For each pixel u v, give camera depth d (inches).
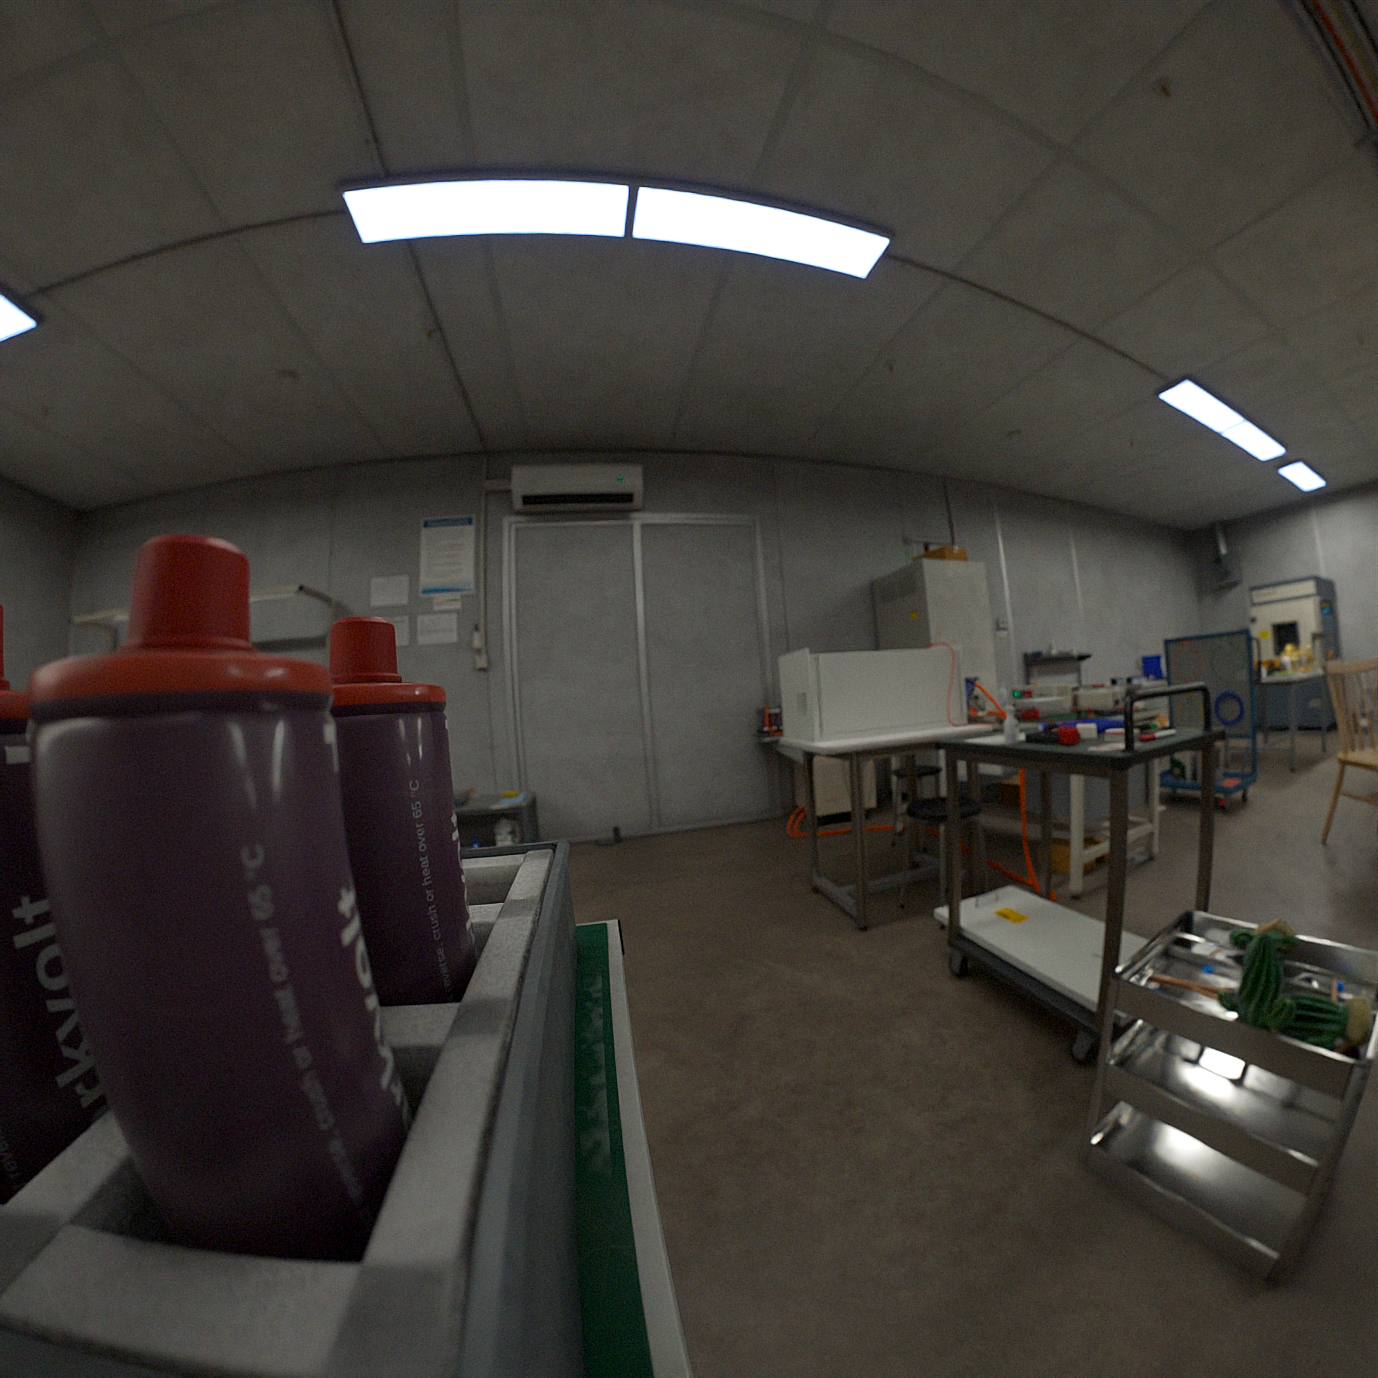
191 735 1.99
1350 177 33.42
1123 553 221.81
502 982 5.42
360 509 124.77
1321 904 47.42
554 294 80.91
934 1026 48.67
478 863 10.63
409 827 5.34
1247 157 39.54
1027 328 95.64
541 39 34.11
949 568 148.22
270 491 115.05
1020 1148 29.81
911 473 181.26
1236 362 91.88
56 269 28.82
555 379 108.69
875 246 73.70
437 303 75.38
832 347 106.98
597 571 146.39
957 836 58.15
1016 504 197.95
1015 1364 13.98
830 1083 42.05
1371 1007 15.99
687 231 68.98
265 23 19.56
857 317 96.10
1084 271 74.92
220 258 46.11
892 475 178.63
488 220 58.97
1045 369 111.08
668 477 153.65
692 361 109.40
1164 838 90.01
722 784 155.45
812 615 166.41
